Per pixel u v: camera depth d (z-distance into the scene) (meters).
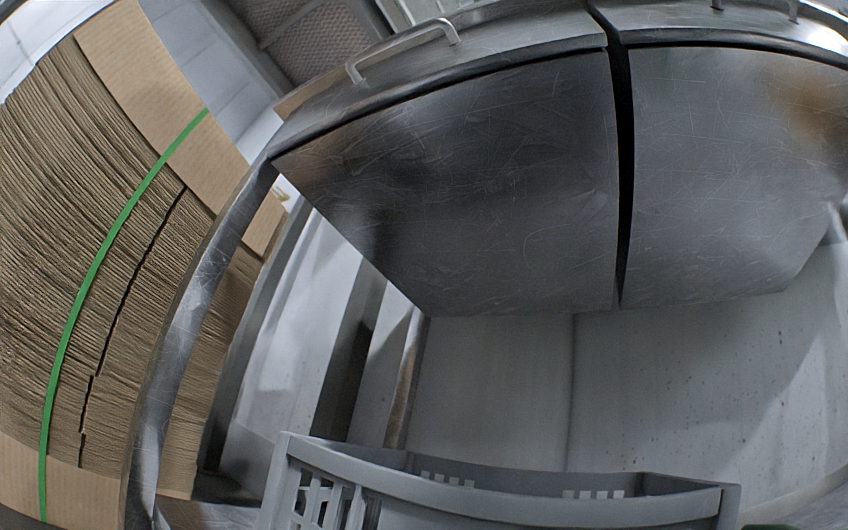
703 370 0.501
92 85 0.229
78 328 0.252
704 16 0.150
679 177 0.283
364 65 0.407
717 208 0.295
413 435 0.754
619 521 0.125
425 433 0.744
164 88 0.365
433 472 0.439
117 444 0.275
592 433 0.567
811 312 0.357
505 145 0.321
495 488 0.390
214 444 0.896
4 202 0.115
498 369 0.759
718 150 0.232
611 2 0.227
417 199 0.427
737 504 0.085
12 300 0.135
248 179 0.391
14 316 0.136
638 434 0.513
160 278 0.417
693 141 0.239
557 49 0.221
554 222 0.407
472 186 0.385
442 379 0.812
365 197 0.443
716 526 0.086
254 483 0.851
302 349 1.112
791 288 0.425
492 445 0.656
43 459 0.119
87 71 0.209
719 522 0.086
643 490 0.282
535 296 0.594
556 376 0.681
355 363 0.833
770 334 0.426
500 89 0.265
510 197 0.387
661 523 0.110
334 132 0.348
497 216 0.423
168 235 0.427
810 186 0.184
